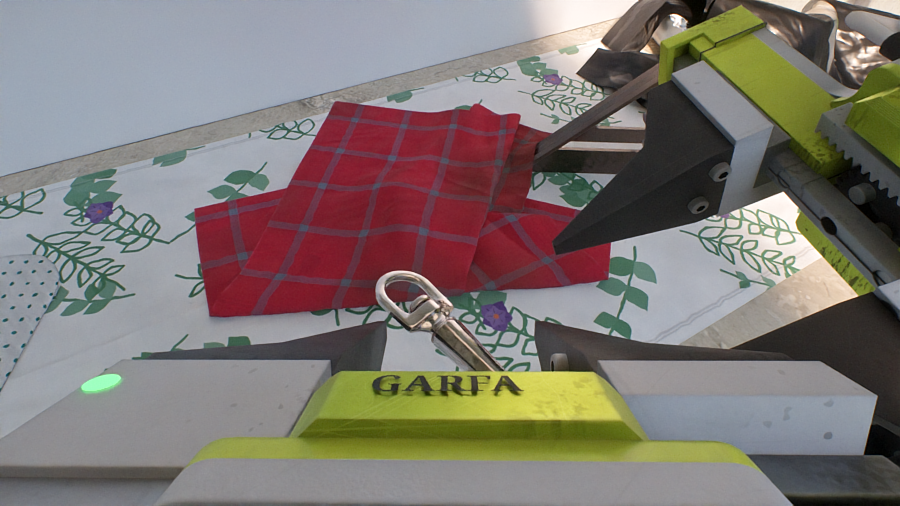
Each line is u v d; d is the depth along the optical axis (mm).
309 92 524
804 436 69
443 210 403
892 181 120
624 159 445
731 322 357
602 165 451
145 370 77
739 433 69
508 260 375
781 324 358
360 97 532
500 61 594
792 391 68
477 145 476
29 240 383
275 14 449
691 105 152
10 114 400
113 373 76
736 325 356
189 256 378
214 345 329
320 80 520
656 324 353
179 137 475
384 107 518
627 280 378
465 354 128
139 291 355
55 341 326
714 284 379
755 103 155
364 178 436
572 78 573
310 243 388
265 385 72
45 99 405
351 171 447
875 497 62
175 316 342
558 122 513
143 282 360
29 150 426
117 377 74
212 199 420
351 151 467
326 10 470
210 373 76
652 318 356
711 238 411
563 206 428
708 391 69
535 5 595
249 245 386
